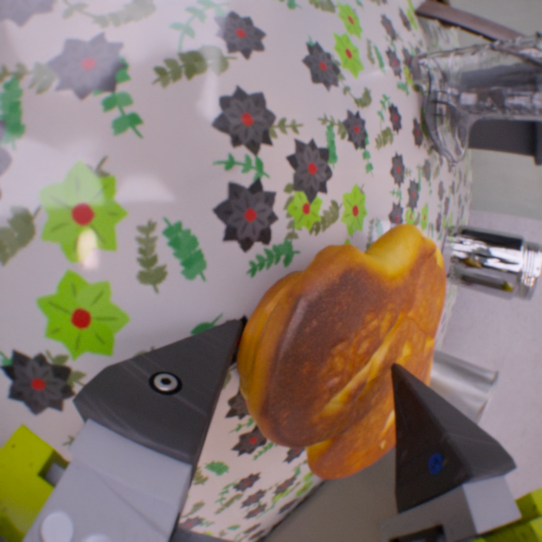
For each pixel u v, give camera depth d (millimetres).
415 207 187
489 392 139
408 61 145
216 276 89
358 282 77
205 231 82
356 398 89
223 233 87
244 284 97
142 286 73
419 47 157
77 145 51
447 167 238
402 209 170
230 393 106
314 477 209
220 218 85
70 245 57
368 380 92
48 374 56
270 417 70
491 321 431
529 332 347
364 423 95
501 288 208
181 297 82
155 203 70
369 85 118
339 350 77
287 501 191
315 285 69
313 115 98
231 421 111
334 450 91
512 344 382
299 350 68
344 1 91
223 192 83
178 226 76
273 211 98
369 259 86
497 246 208
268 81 81
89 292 63
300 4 77
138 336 75
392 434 116
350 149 118
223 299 93
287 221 103
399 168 156
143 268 72
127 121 58
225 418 108
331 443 91
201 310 88
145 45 52
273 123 88
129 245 68
